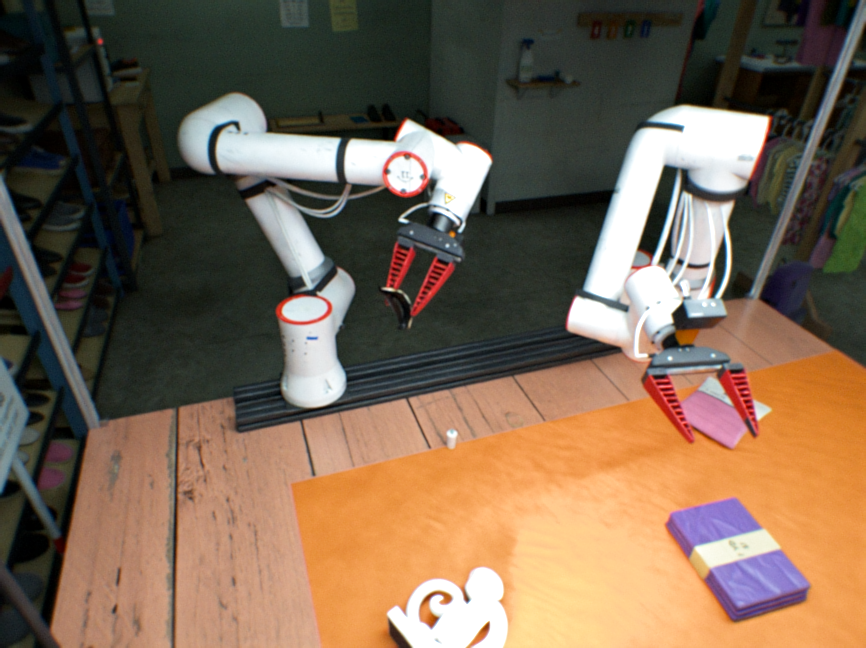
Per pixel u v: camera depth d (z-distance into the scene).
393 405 1.342
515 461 1.203
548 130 4.134
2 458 1.226
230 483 1.140
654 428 1.292
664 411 0.884
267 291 3.361
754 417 0.867
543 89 3.951
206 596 0.941
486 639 0.852
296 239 1.237
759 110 3.150
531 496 1.127
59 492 2.039
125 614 0.911
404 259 1.079
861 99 2.583
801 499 1.129
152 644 0.873
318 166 0.987
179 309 3.181
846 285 3.564
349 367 1.393
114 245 3.507
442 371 1.387
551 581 0.976
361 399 1.316
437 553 1.018
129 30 4.213
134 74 3.950
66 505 1.976
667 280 1.021
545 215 4.378
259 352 2.867
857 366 1.499
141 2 4.143
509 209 4.393
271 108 4.825
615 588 0.967
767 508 1.110
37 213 2.229
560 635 0.899
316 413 1.295
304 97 4.859
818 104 5.813
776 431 1.290
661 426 1.298
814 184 2.883
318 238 3.966
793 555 1.023
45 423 1.979
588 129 4.230
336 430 1.270
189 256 3.710
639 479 1.167
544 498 1.124
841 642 0.891
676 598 0.953
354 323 3.099
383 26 4.745
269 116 4.855
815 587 0.971
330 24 4.615
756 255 3.887
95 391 2.482
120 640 0.877
